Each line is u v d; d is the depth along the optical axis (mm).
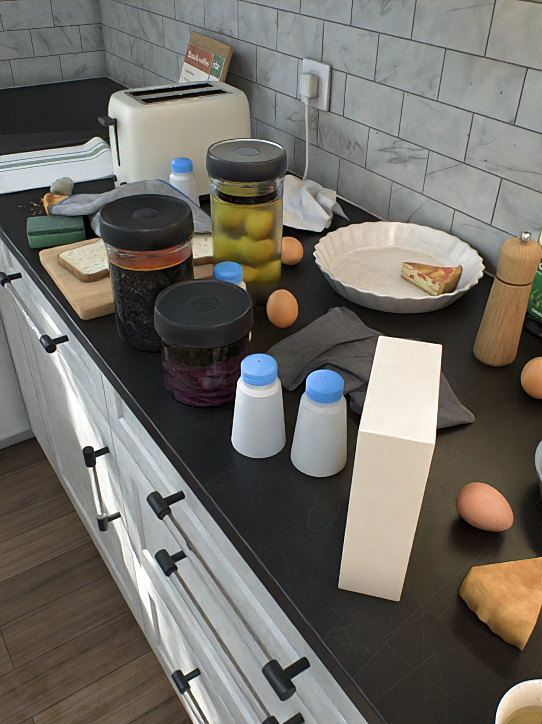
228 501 664
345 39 1174
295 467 705
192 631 1030
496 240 1035
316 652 558
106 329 919
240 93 1247
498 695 507
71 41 2041
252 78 1457
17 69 1996
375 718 500
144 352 875
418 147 1110
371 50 1130
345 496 672
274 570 597
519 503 668
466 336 920
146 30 1813
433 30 1008
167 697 1420
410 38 1051
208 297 760
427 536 632
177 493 819
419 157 1116
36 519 1814
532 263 775
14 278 1275
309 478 692
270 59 1380
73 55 2065
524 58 897
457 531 637
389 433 467
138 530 1126
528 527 643
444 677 518
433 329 933
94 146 1525
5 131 1655
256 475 694
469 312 973
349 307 979
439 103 1043
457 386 826
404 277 1038
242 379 678
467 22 953
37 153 1498
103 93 1978
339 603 571
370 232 1132
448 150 1058
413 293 1002
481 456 723
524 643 529
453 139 1043
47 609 1589
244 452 714
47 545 1743
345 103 1228
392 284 1024
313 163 1370
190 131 1206
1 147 1553
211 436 743
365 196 1265
